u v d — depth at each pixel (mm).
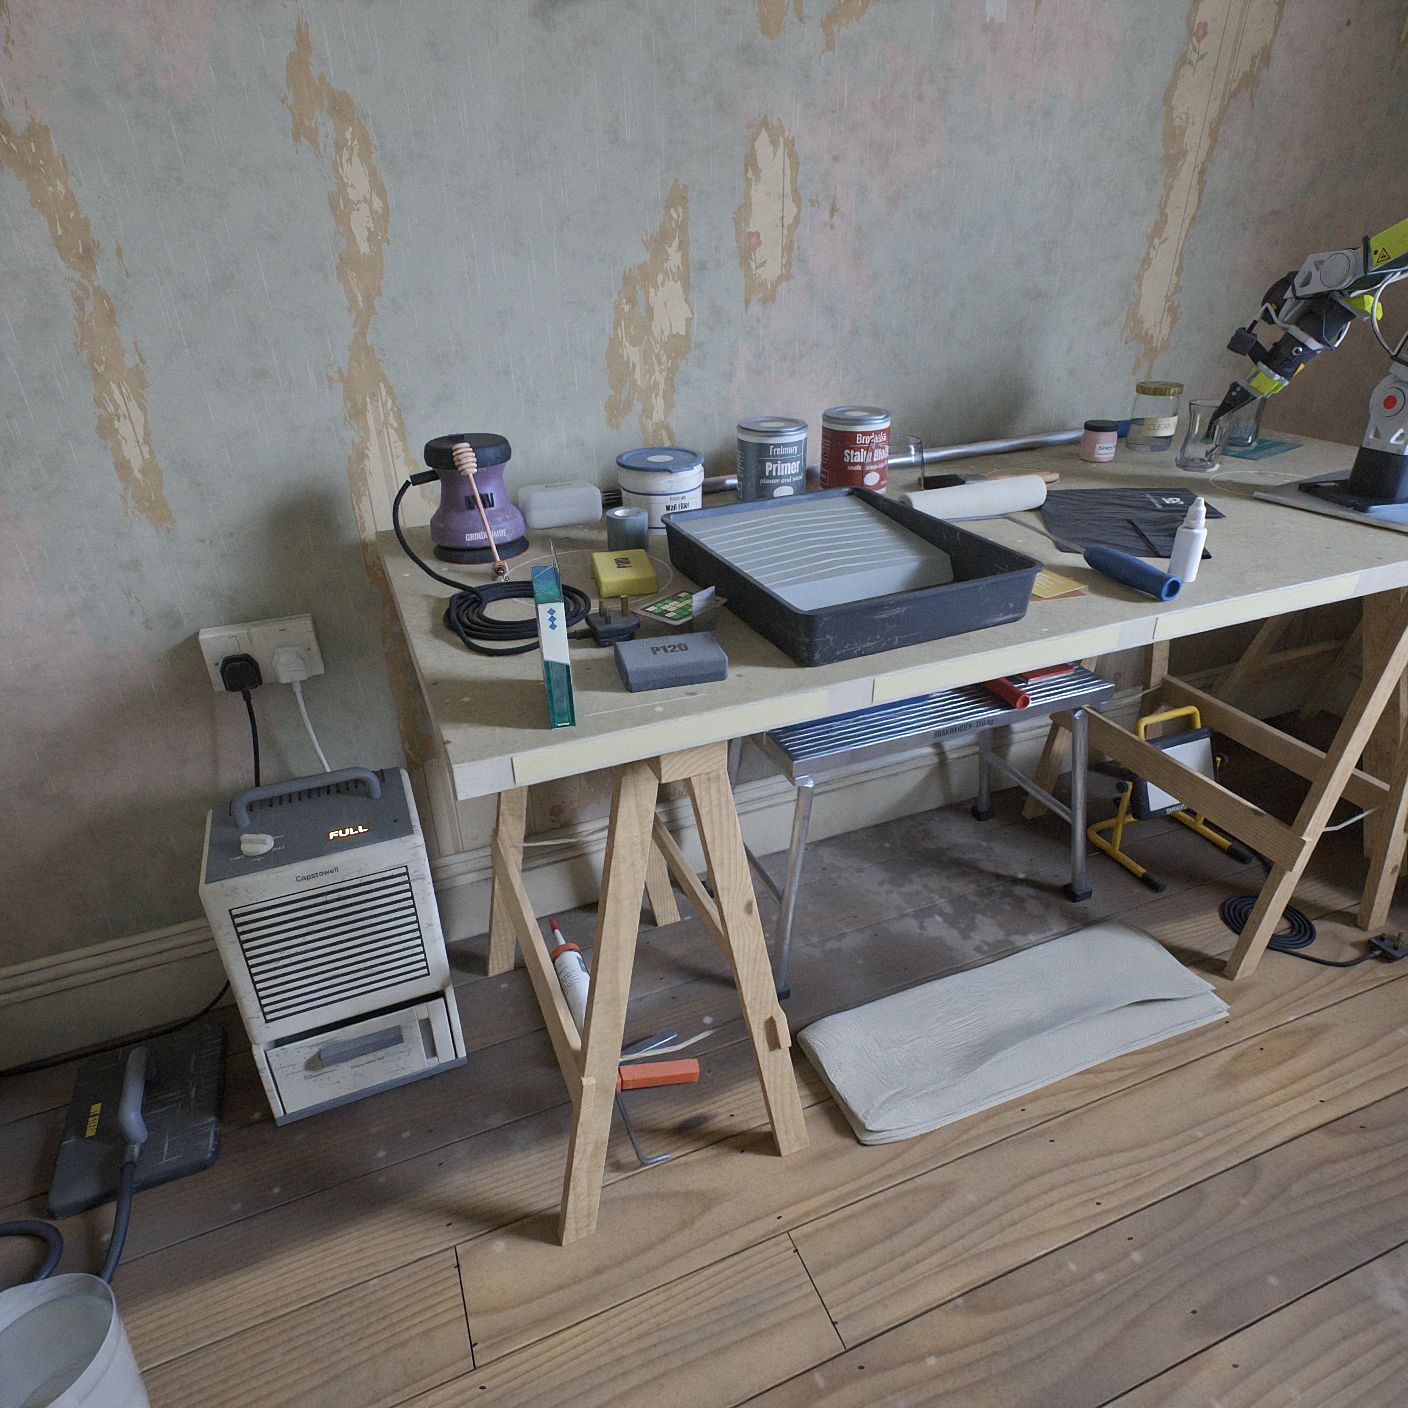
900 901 1808
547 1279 1190
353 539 1371
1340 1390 1076
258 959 1245
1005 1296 1163
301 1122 1402
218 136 1120
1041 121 1502
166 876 1485
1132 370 1785
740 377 1491
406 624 1041
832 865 1910
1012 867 1894
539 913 1775
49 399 1166
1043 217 1576
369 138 1175
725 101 1312
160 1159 1331
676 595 1030
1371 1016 1544
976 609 972
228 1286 1197
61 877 1424
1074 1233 1231
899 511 1194
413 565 1215
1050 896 1814
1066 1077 1443
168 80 1083
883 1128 1340
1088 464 1597
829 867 1905
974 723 1493
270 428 1269
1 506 1195
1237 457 1607
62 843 1403
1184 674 2236
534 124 1236
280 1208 1285
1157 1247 1214
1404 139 1795
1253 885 1834
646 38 1243
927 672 928
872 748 1431
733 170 1354
